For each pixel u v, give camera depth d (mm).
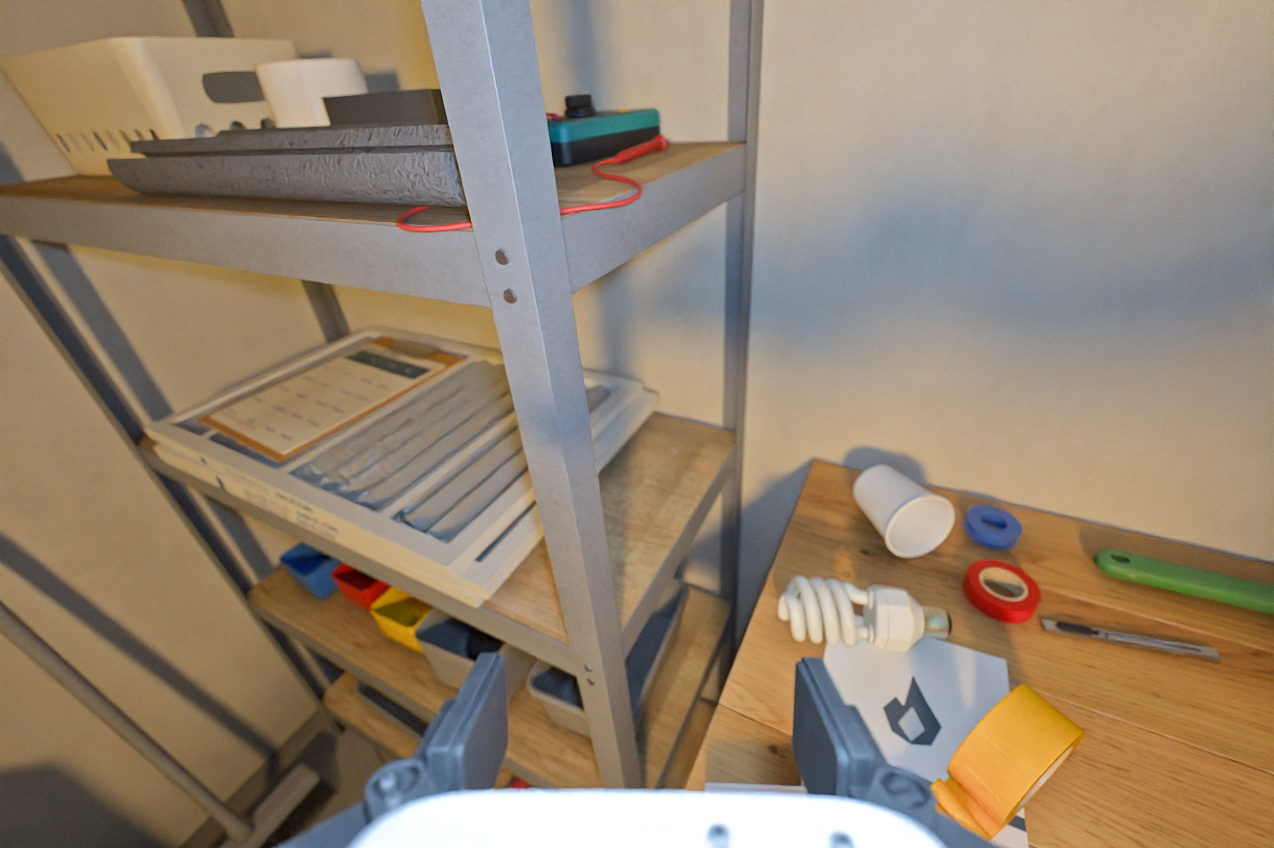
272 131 487
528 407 337
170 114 560
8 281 704
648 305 746
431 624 849
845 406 685
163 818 1088
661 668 837
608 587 450
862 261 586
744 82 541
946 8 453
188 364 971
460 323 950
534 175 269
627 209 360
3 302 760
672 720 799
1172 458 545
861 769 117
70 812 948
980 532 584
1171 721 424
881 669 473
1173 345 498
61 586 877
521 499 590
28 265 720
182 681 1068
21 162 749
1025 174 485
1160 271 475
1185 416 521
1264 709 428
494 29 228
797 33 510
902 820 88
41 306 738
